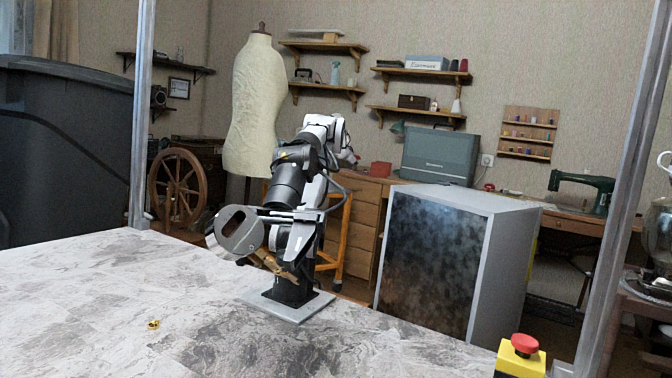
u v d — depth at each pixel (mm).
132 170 1134
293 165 675
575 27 2537
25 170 1528
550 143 2595
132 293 779
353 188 2700
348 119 3327
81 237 1033
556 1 2574
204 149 3626
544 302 2730
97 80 1654
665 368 1038
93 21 2994
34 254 896
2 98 1490
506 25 2722
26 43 2641
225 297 812
